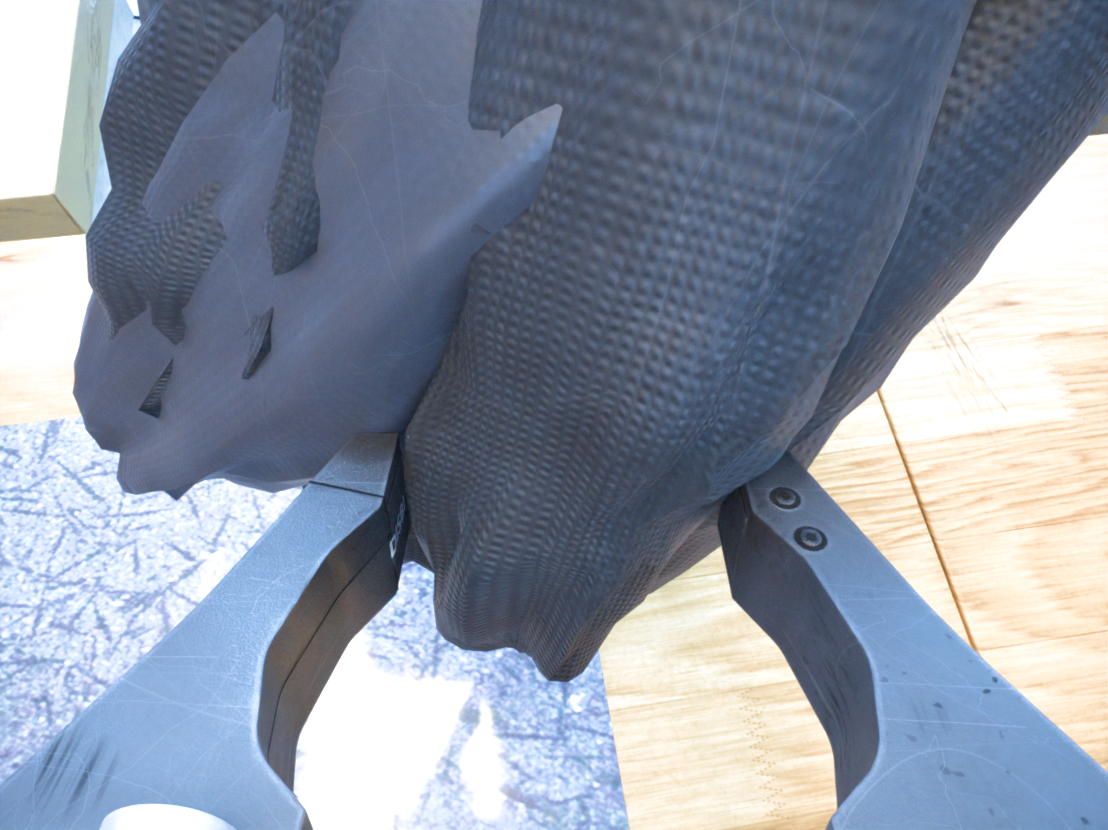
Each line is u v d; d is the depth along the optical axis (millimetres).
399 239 135
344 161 141
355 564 143
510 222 130
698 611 356
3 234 463
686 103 113
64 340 402
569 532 141
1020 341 425
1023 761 108
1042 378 415
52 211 453
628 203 119
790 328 125
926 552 372
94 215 537
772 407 129
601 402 130
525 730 331
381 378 150
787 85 111
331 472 150
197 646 121
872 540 374
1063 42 117
